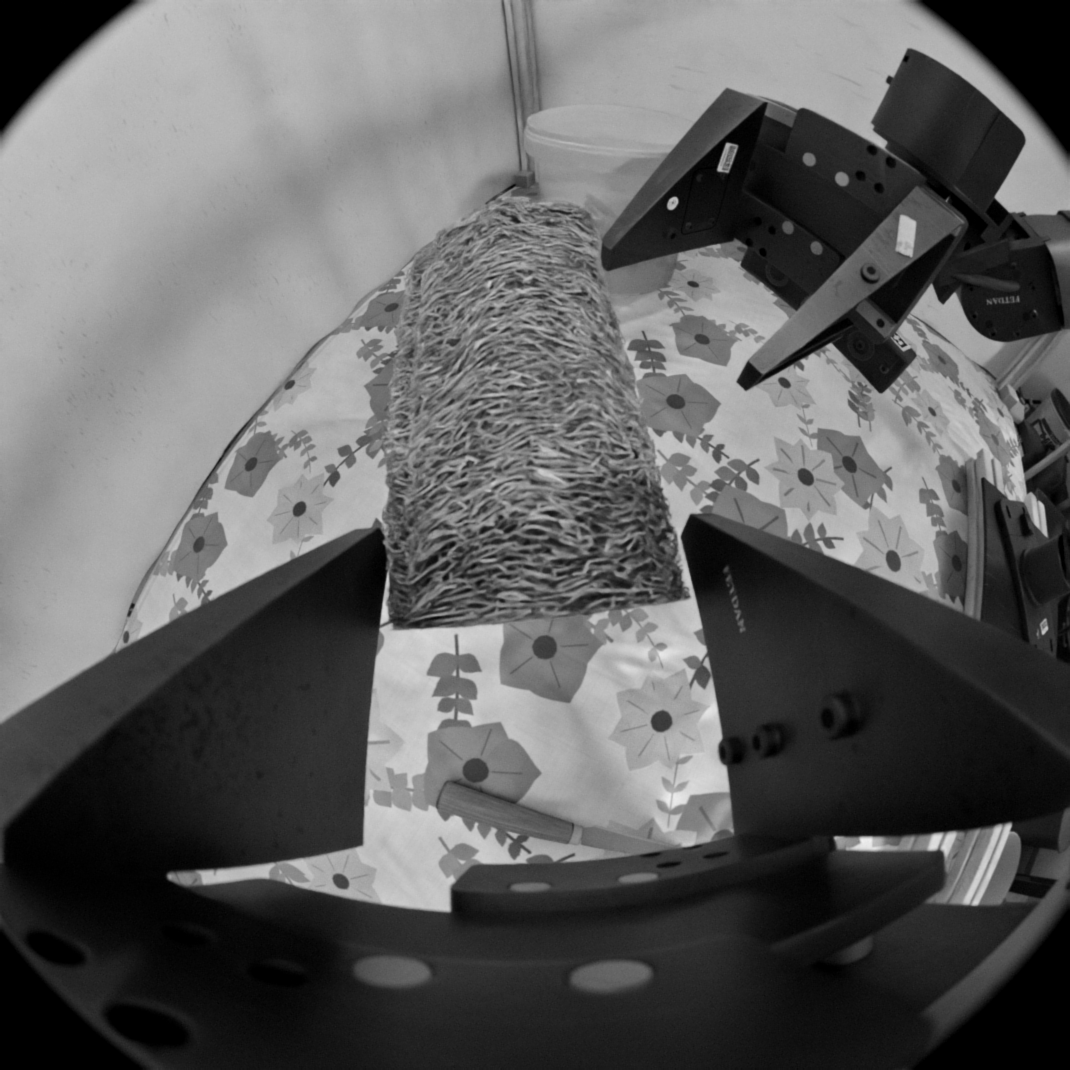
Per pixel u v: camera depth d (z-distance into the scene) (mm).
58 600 246
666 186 111
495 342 87
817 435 360
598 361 89
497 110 454
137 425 291
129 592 345
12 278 101
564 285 94
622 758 273
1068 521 160
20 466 175
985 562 247
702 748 269
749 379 109
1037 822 429
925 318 428
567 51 355
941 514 315
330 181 335
